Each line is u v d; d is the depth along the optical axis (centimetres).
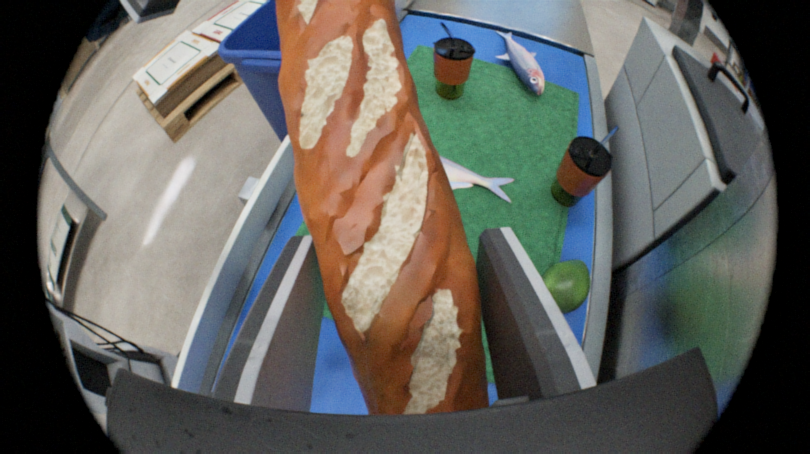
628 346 29.9
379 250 7.9
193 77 145.3
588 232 40.4
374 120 7.9
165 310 110.7
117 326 104.6
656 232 31.6
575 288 30.7
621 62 186.8
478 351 8.3
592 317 35.5
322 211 7.7
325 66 7.8
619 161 46.7
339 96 7.8
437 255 7.7
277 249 39.7
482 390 8.4
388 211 7.9
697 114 25.7
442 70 45.0
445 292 8.0
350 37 7.9
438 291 8.0
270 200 39.4
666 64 31.3
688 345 19.2
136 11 6.3
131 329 105.0
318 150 7.9
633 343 29.1
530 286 6.7
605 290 37.0
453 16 65.3
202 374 30.6
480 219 41.0
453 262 8.2
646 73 38.2
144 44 228.4
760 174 12.0
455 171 42.2
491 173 44.2
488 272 8.3
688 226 24.5
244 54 80.8
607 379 31.5
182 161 146.4
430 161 8.0
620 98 48.9
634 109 42.7
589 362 33.0
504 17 65.6
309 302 8.2
